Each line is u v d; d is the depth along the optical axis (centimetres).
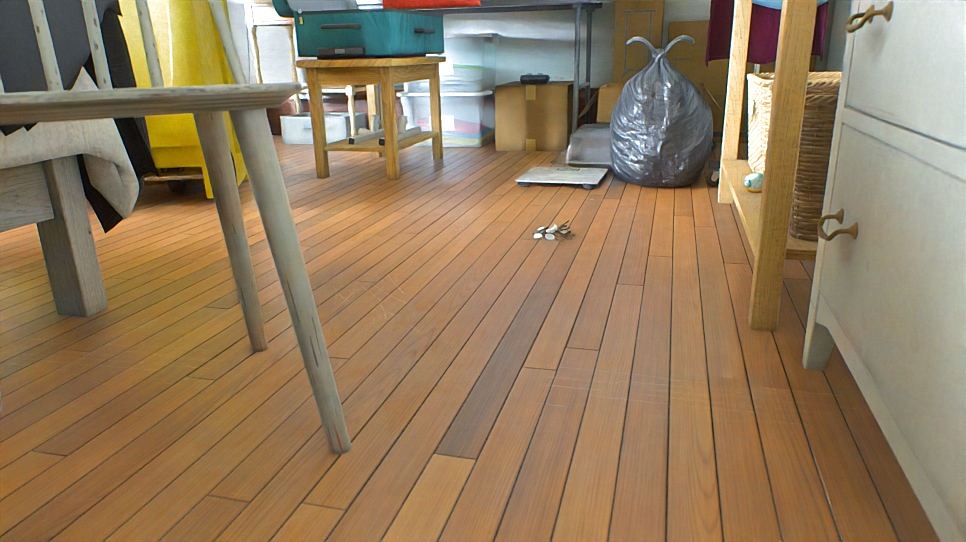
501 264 159.9
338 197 238.1
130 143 136.3
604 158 271.1
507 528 71.9
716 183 240.2
